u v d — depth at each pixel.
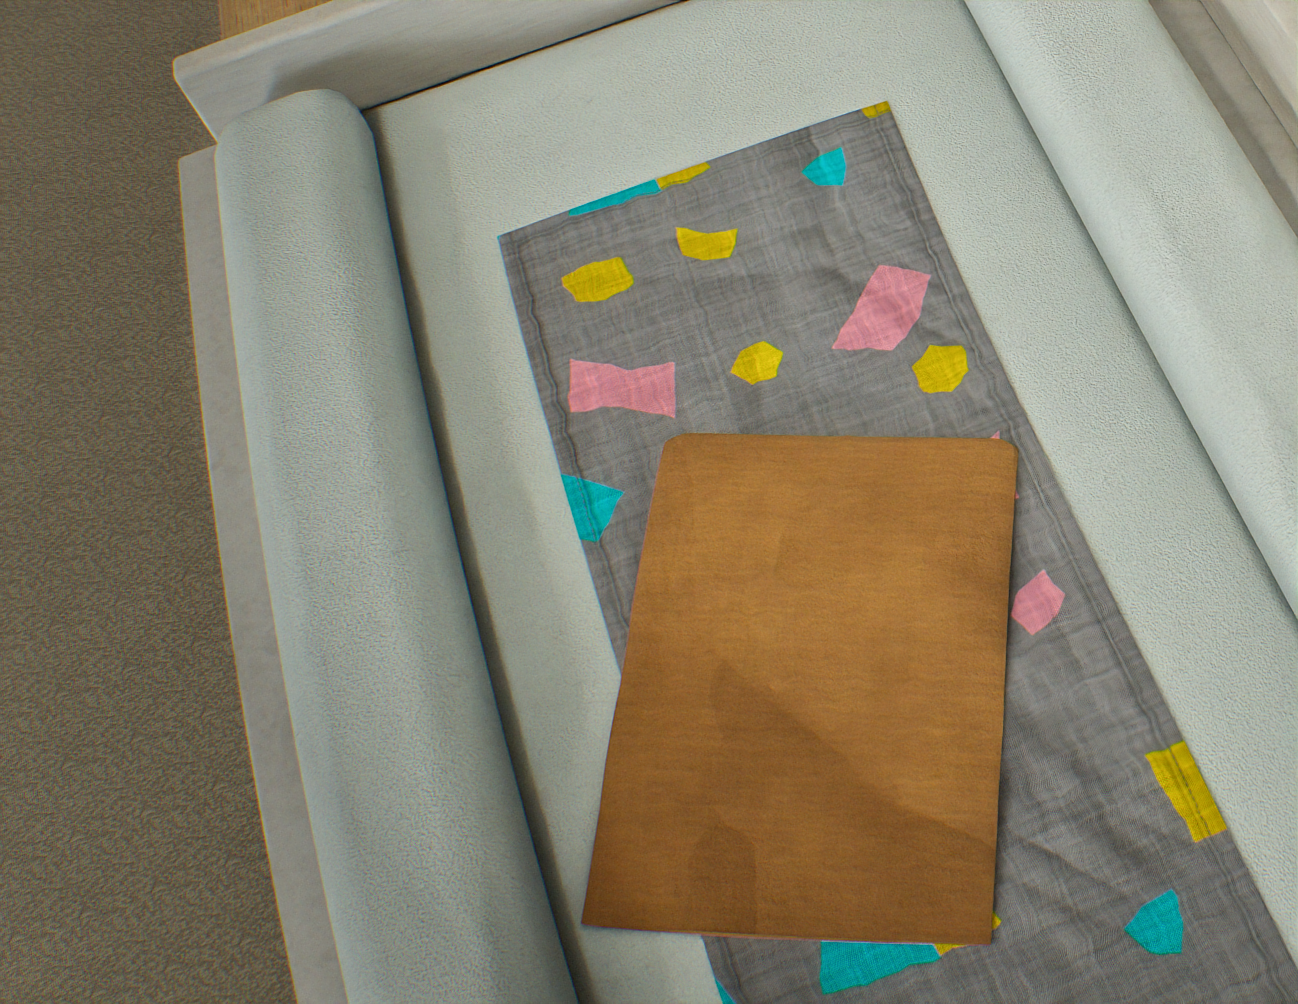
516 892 0.518
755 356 0.671
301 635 0.561
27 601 1.525
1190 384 0.641
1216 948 0.534
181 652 1.499
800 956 0.531
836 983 0.526
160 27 2.001
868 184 0.724
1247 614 0.606
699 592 0.601
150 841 1.386
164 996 1.302
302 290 0.648
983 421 0.654
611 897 0.539
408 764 0.532
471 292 0.691
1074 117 0.705
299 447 0.605
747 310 0.685
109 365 1.695
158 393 1.675
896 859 0.549
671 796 0.558
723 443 0.644
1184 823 0.559
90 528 1.576
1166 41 0.735
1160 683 0.591
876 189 0.722
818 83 0.760
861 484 0.630
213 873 1.372
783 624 0.597
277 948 1.335
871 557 0.610
